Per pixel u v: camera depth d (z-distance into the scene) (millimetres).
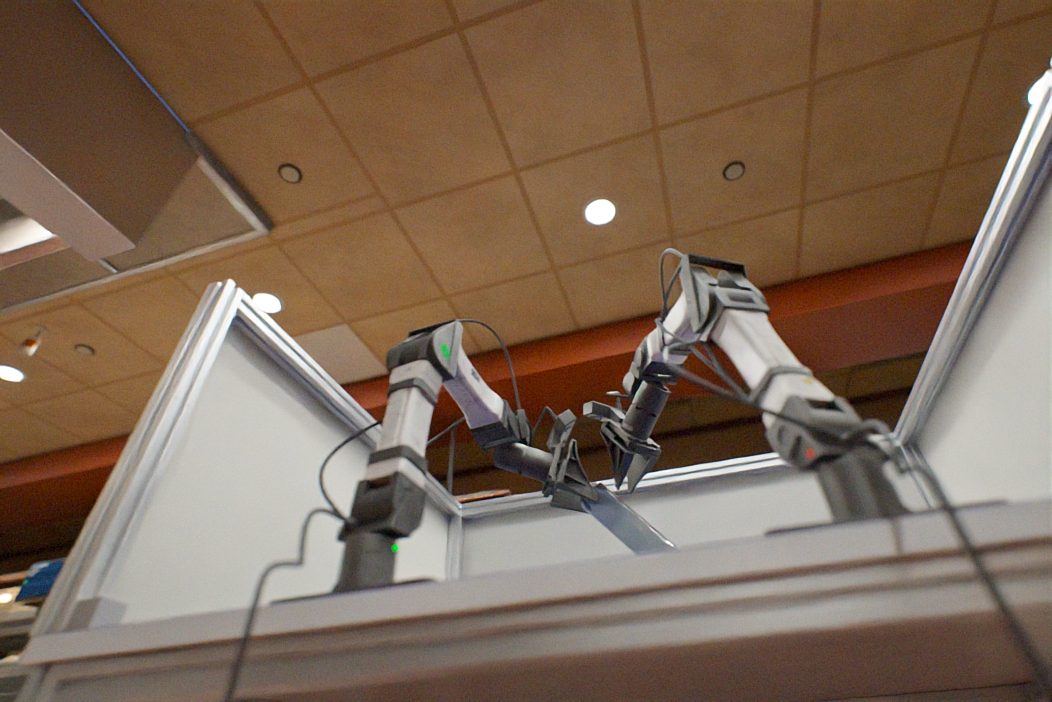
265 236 2560
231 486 943
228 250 2615
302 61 1969
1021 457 1075
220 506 911
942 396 1322
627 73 2053
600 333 3118
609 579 482
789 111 2199
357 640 521
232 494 941
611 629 475
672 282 887
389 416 753
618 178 2403
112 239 1774
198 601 833
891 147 2346
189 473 867
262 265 2696
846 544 447
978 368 1151
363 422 1328
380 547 601
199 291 2812
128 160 1852
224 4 1820
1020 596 403
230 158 2248
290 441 1116
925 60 2067
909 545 434
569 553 1640
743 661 778
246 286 2800
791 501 1555
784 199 2529
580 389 3240
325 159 2270
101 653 579
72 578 658
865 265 2866
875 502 479
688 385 3258
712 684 944
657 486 1678
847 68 2077
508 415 1025
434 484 1647
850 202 2559
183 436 871
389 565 599
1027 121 820
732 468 1622
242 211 2386
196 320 937
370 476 687
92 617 614
